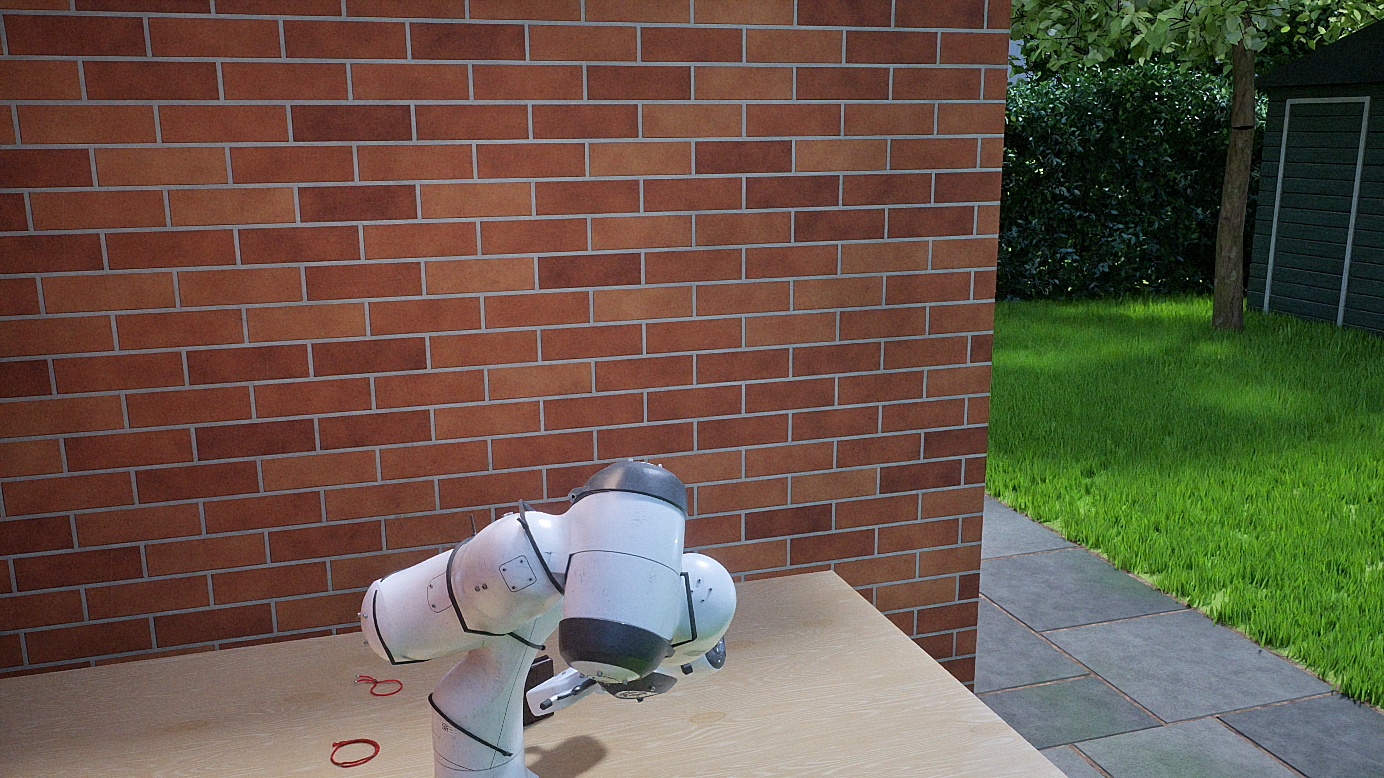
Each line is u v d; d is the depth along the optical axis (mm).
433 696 1394
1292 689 3331
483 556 1140
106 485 2179
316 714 1792
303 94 2133
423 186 2234
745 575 2641
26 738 1730
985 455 2768
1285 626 3607
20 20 1972
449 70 2201
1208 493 4964
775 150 2436
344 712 1798
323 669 1940
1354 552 4304
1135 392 6795
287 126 2137
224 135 2108
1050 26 8072
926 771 1622
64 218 2059
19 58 1984
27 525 2153
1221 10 7186
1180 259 10986
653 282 2419
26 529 2154
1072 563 4288
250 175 2136
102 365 2131
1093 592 4023
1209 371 7295
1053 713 3203
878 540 2729
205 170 2111
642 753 1674
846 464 2657
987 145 2586
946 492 2757
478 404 2362
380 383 2292
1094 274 10740
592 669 1074
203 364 2184
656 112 2341
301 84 2128
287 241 2181
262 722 1770
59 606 2201
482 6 2194
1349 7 9391
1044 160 10532
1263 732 3097
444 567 1271
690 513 2563
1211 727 3123
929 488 2740
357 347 2263
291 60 2114
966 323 2671
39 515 2155
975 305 2668
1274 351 7969
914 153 2536
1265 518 4604
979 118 2565
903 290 2602
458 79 2210
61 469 2149
